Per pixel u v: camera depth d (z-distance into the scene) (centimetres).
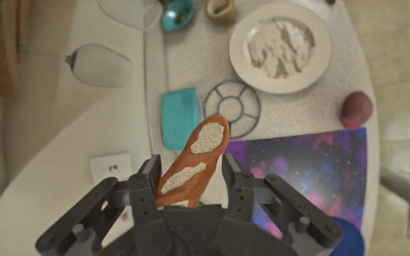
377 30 64.6
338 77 26.4
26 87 17.4
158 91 48.5
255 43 35.2
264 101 36.4
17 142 15.9
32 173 17.4
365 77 23.0
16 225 13.2
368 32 68.7
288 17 29.1
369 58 71.6
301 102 31.6
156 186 11.1
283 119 34.2
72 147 25.0
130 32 40.6
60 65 23.1
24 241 13.4
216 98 43.3
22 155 16.4
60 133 23.0
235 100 40.4
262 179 9.7
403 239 55.2
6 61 7.8
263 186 8.9
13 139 15.3
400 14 52.3
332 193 27.6
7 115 14.7
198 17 45.0
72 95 25.7
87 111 28.7
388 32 60.2
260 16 32.5
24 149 16.8
